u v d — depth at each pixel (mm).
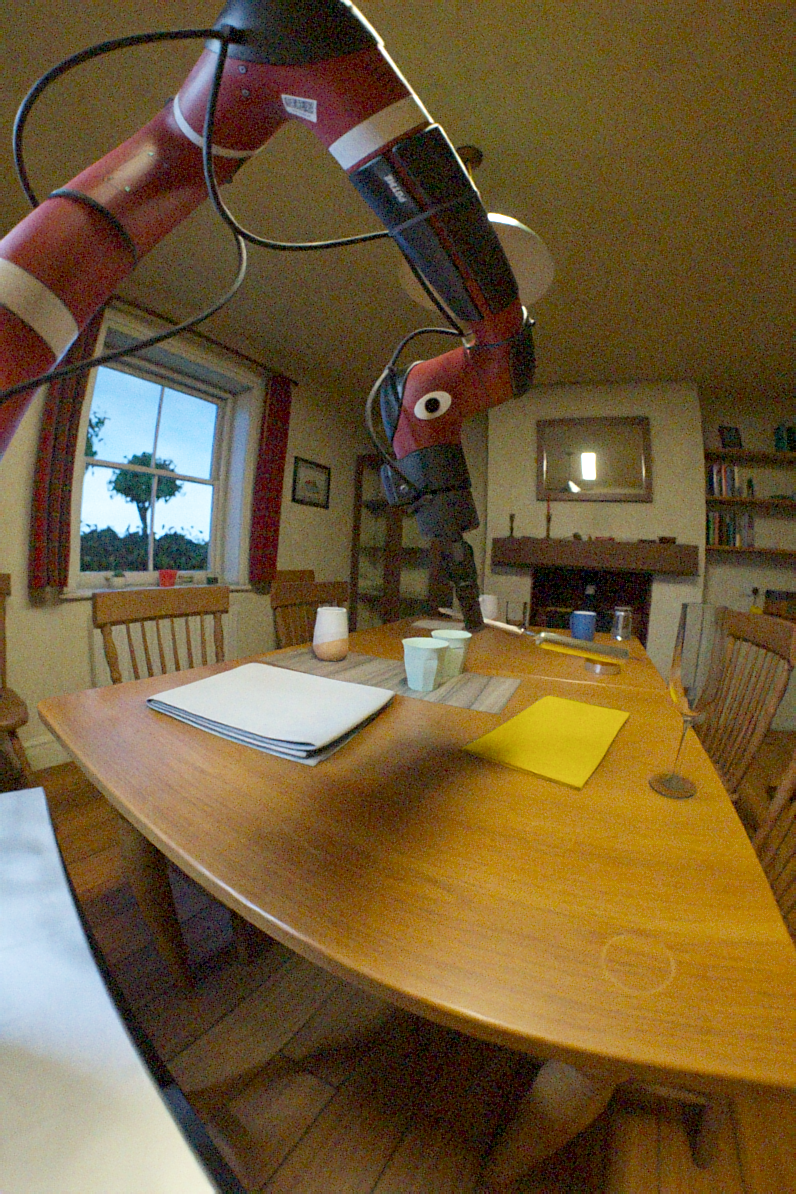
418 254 292
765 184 586
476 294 315
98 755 374
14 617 1236
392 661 934
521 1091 350
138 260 247
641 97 488
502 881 247
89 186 175
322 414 2939
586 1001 132
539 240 733
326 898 229
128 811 298
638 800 338
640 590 2593
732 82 347
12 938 120
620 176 789
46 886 170
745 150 511
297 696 624
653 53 359
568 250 1219
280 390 2331
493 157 832
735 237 856
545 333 1888
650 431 2194
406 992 154
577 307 1599
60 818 1023
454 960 176
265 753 447
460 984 157
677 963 141
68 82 403
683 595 2128
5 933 121
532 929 196
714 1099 184
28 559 1245
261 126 207
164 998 509
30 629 1298
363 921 209
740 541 2224
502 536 2724
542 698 677
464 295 316
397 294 1674
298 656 933
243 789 363
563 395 2468
